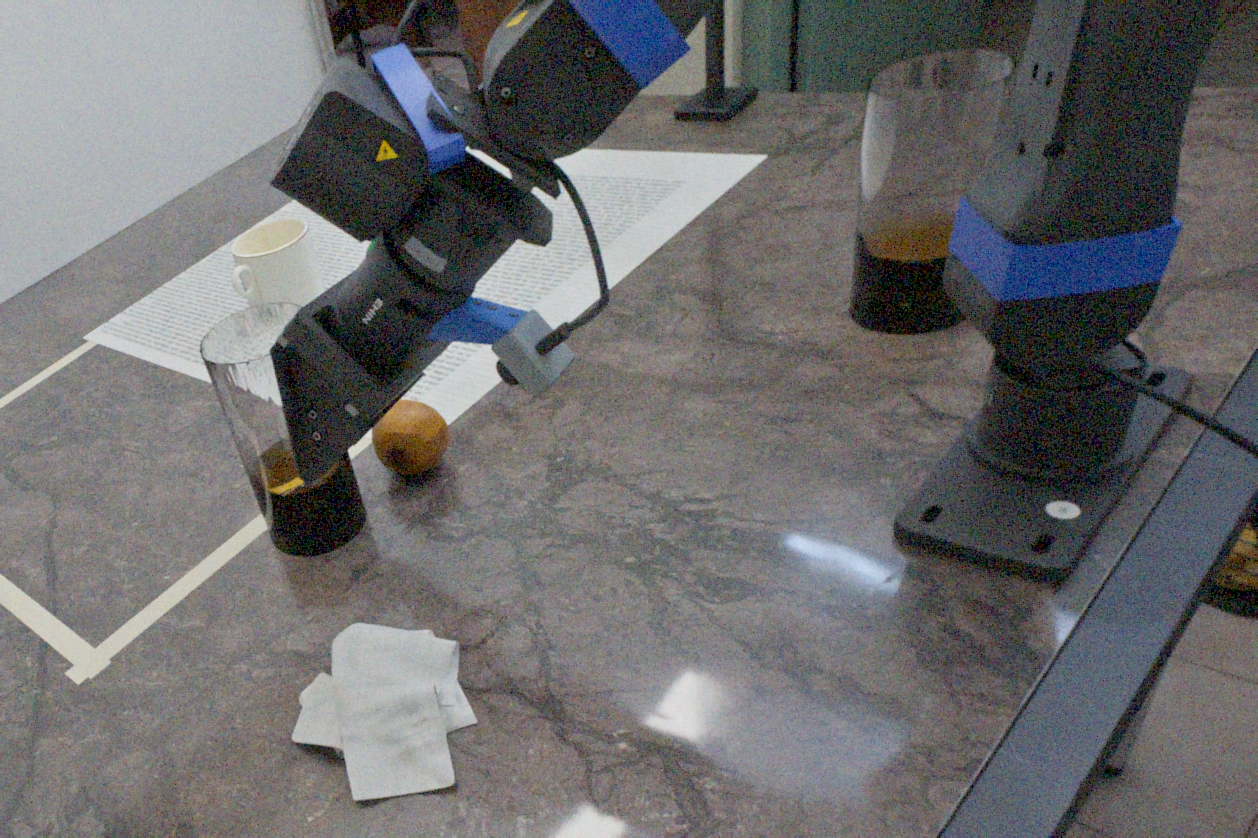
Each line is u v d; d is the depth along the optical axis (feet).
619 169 3.188
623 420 2.181
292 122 4.725
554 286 2.735
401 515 2.171
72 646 2.182
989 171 1.475
